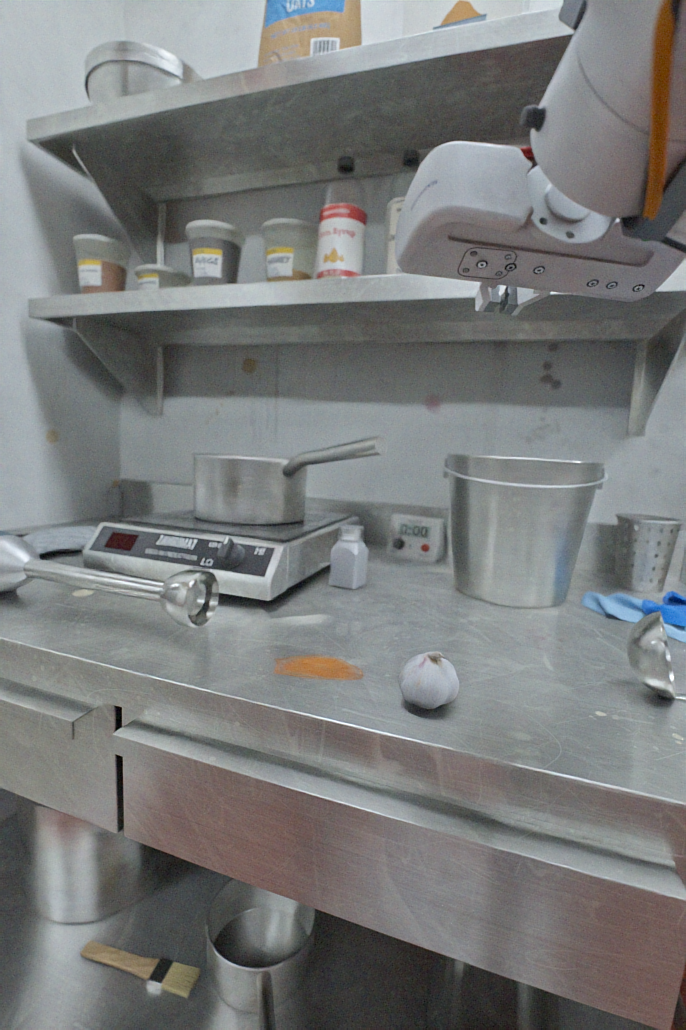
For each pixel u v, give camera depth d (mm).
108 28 1179
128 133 1004
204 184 1174
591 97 217
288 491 810
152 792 466
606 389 972
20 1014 707
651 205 242
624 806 322
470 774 353
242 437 1246
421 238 310
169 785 458
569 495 668
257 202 1161
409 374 1094
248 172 1132
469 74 796
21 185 1022
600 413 980
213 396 1259
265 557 650
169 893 927
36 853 841
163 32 1189
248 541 674
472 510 716
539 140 254
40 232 1076
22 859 878
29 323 1075
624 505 986
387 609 668
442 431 1085
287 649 516
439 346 1066
